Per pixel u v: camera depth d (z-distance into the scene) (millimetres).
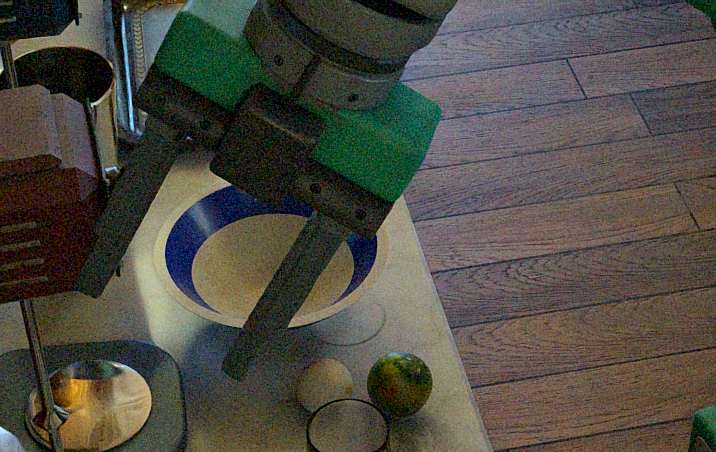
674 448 2494
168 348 1384
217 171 643
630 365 2624
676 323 2692
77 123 842
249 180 642
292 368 1364
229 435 1311
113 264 716
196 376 1360
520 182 2967
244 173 641
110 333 1399
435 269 2801
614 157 3015
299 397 1309
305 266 695
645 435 2514
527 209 2912
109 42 1681
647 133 3065
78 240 823
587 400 2570
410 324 1399
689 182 2957
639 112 3113
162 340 1392
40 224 811
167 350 1383
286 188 641
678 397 2571
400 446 1298
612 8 3373
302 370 1316
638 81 3186
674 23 3329
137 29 1730
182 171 1559
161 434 1278
